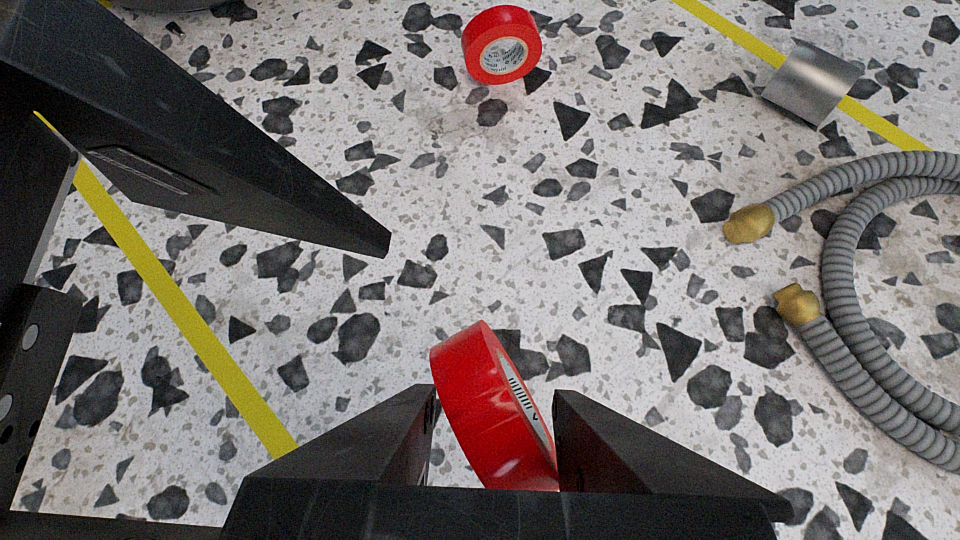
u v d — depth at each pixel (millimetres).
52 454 316
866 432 304
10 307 107
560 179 378
